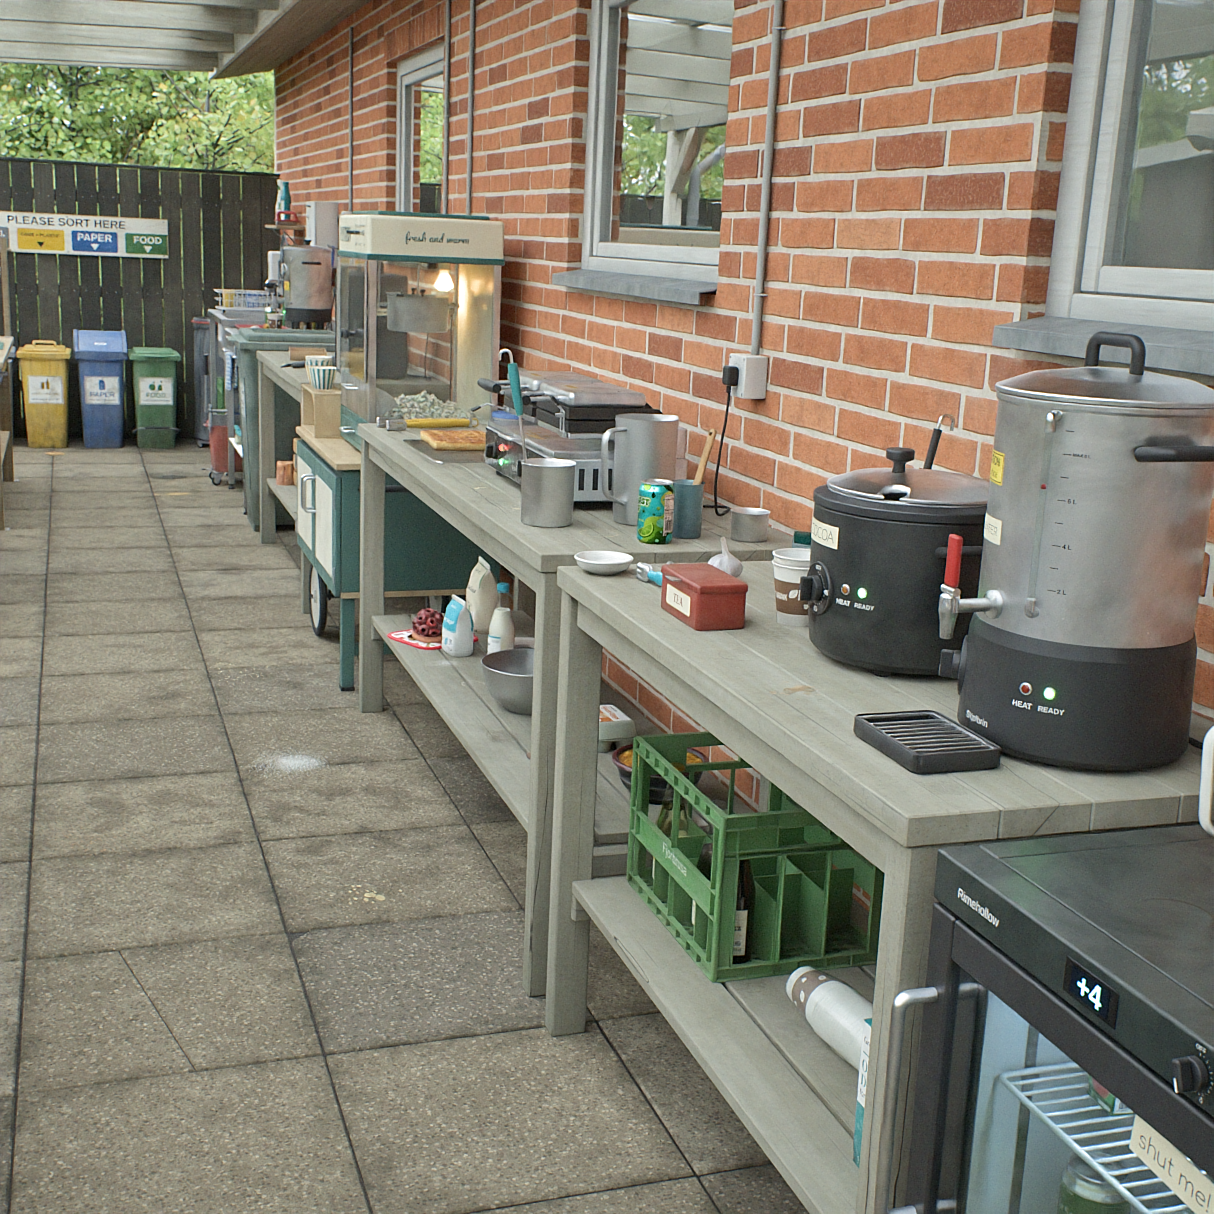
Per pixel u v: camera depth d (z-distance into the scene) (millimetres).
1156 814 1641
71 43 8275
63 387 9514
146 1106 2532
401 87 6643
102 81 19779
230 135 12178
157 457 9413
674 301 3467
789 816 2358
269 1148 2431
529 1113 2556
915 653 2001
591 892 2694
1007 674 1710
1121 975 1255
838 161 2797
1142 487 1619
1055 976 1328
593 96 4214
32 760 4104
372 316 4587
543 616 2771
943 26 2453
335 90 7918
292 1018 2828
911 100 2550
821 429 2891
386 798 3938
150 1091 2575
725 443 3320
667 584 2341
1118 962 1278
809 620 2122
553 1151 2454
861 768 1678
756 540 2932
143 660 5074
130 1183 2331
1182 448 1570
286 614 5757
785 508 3048
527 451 3291
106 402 9616
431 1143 2461
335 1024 2813
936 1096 1525
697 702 2119
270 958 3055
